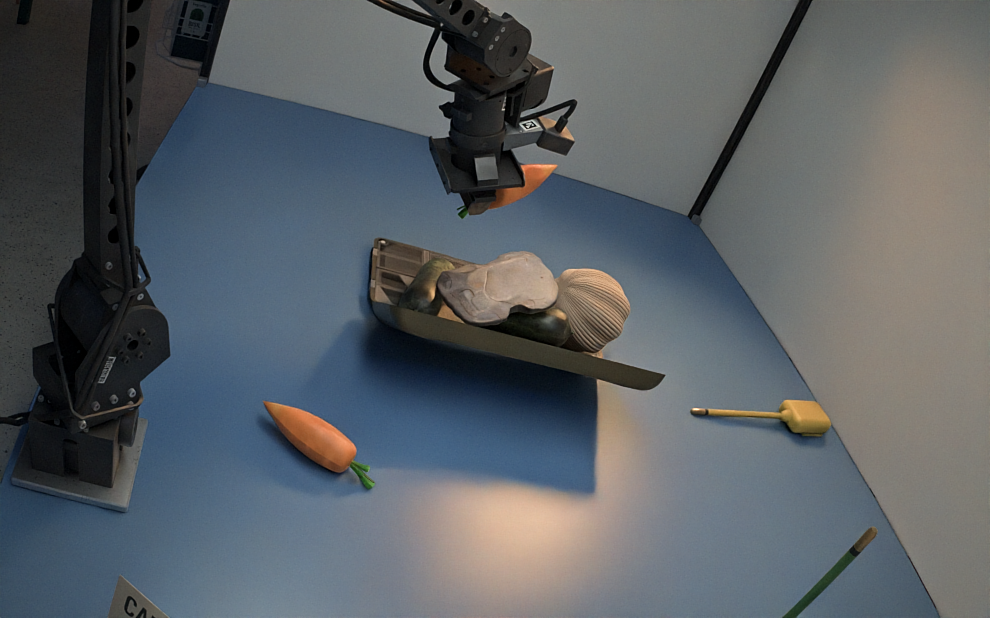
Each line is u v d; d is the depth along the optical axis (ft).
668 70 5.308
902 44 4.063
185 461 2.341
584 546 2.723
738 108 5.562
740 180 5.579
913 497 3.468
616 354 3.903
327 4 4.674
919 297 3.721
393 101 5.175
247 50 4.766
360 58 4.946
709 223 5.881
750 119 5.560
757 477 3.479
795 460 3.726
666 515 3.026
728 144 5.715
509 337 2.892
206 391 2.631
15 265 6.716
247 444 2.514
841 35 4.648
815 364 4.437
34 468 1.998
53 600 1.735
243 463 2.440
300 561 2.219
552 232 4.813
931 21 3.822
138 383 2.028
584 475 3.049
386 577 2.297
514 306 3.209
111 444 1.983
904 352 3.758
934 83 3.781
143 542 2.028
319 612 2.096
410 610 2.227
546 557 2.614
